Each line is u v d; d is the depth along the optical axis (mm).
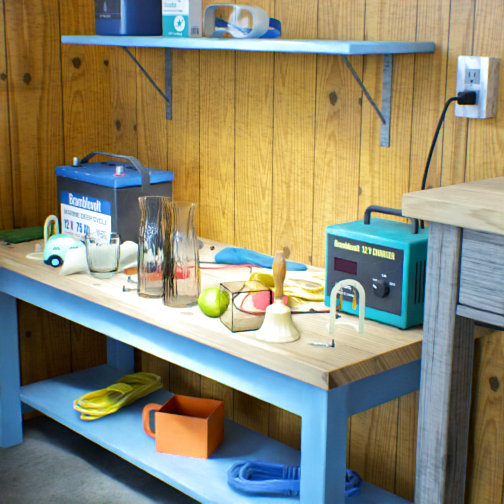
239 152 2436
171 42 2161
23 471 2487
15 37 2580
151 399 2597
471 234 1462
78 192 2360
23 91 2623
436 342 1537
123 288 2056
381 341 1755
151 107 2679
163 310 1931
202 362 1913
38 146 2684
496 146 1879
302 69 2232
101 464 2531
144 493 2377
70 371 2890
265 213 2398
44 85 2664
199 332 1844
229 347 1783
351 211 2185
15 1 2562
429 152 1825
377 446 2233
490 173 1898
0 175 2620
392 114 2057
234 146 2447
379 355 1688
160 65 2622
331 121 2189
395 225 1919
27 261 2316
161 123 2656
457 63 1917
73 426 2439
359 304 1785
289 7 2234
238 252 2306
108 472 2486
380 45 1834
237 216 2478
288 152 2306
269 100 2328
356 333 1799
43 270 2250
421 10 1962
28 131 2655
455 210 1436
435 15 1939
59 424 2780
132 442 2329
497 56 1848
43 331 2801
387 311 1822
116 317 2119
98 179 2283
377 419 2220
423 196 1481
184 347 1950
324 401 1661
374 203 2131
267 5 2286
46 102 2677
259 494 2078
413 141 2026
